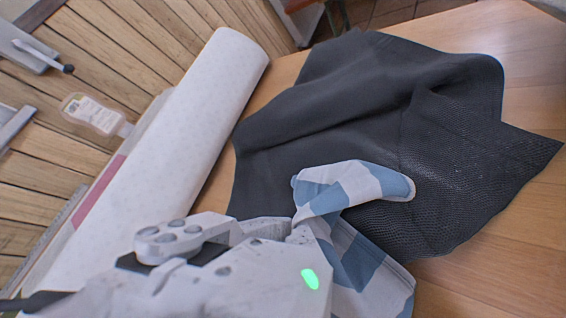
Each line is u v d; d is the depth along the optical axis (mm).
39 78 718
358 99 211
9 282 657
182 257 72
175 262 66
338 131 235
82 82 796
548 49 180
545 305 118
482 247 143
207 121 337
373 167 159
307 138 247
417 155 189
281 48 1578
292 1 1342
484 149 167
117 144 883
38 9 704
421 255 146
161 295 56
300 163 234
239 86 373
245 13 1324
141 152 301
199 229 79
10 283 651
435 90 214
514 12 212
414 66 236
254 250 75
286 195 236
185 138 319
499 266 134
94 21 812
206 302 53
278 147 274
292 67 388
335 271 131
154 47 965
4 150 672
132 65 907
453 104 187
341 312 132
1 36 626
